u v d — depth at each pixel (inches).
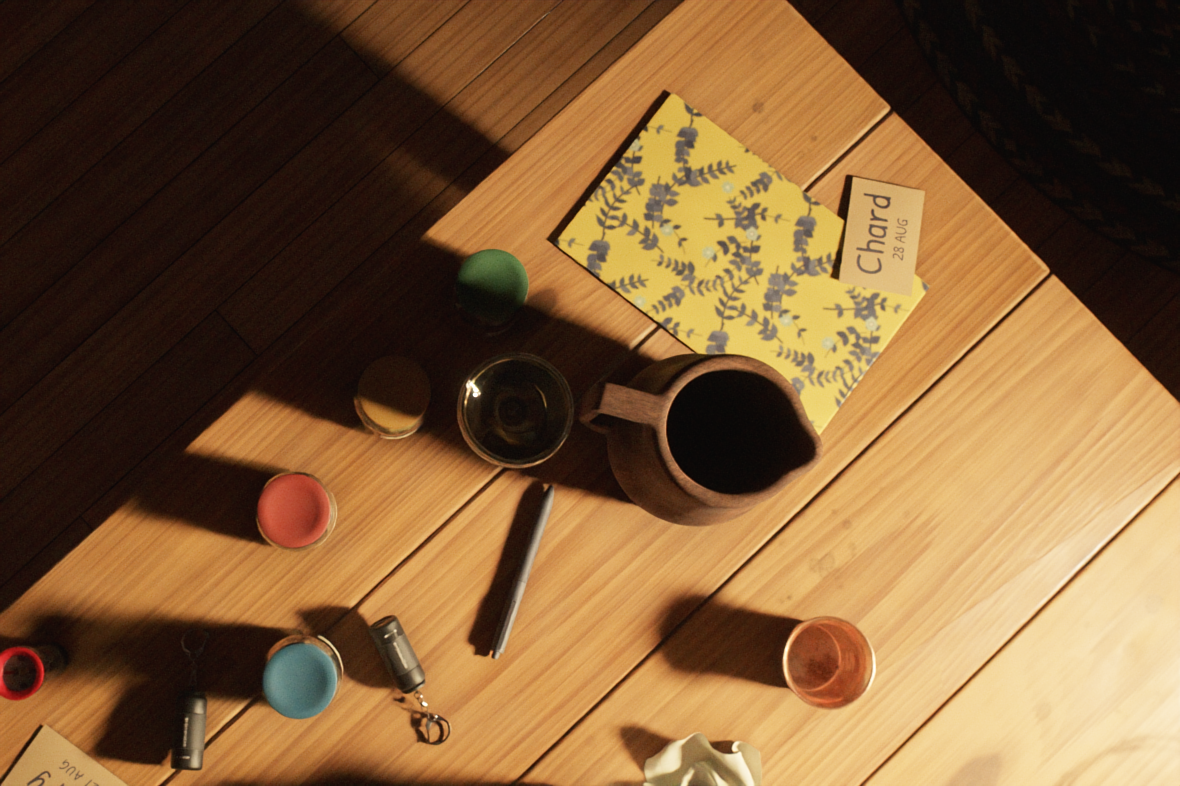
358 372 48.34
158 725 46.94
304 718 43.77
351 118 79.26
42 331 77.68
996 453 48.30
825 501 48.04
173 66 79.47
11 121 79.01
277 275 78.22
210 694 47.07
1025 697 47.38
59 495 76.67
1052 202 79.21
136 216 78.46
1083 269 78.77
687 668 47.35
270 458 47.97
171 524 47.68
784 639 46.54
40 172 78.70
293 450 48.01
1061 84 79.71
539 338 48.56
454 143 79.18
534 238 48.94
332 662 44.40
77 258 78.17
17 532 76.42
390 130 79.21
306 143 79.04
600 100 49.52
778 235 48.91
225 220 78.52
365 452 48.04
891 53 80.04
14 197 78.52
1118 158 79.28
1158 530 48.07
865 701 47.30
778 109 49.58
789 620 47.57
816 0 80.39
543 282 48.78
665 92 49.59
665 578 47.68
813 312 48.62
